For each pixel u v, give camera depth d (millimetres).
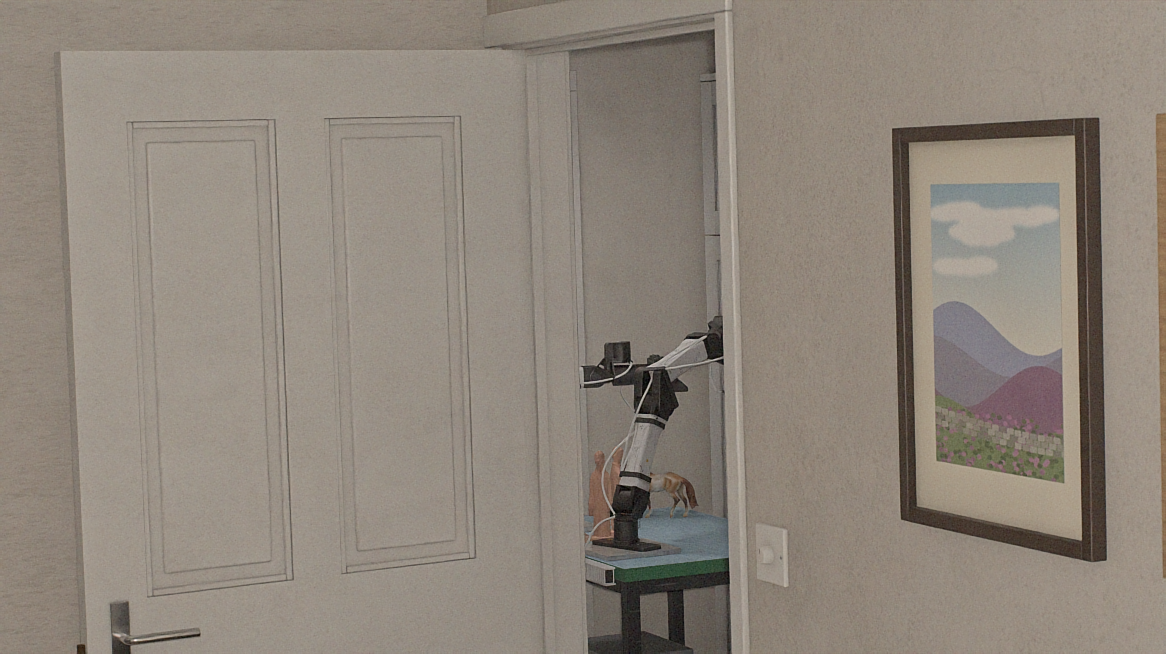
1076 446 2850
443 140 4305
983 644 3072
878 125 3232
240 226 4114
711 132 7065
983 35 2995
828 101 3348
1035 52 2897
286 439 4172
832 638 3422
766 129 3514
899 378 3175
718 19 3601
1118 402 2788
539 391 4441
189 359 4078
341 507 4228
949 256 3074
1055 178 2858
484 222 4341
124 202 4006
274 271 4149
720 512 7149
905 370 3163
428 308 4297
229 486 4124
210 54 4069
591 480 6379
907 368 3164
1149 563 2752
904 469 3176
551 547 4467
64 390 4164
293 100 4148
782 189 3481
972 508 3059
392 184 4252
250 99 4109
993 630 3049
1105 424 2813
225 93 4086
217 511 4115
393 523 4281
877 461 3283
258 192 4135
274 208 4142
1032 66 2905
